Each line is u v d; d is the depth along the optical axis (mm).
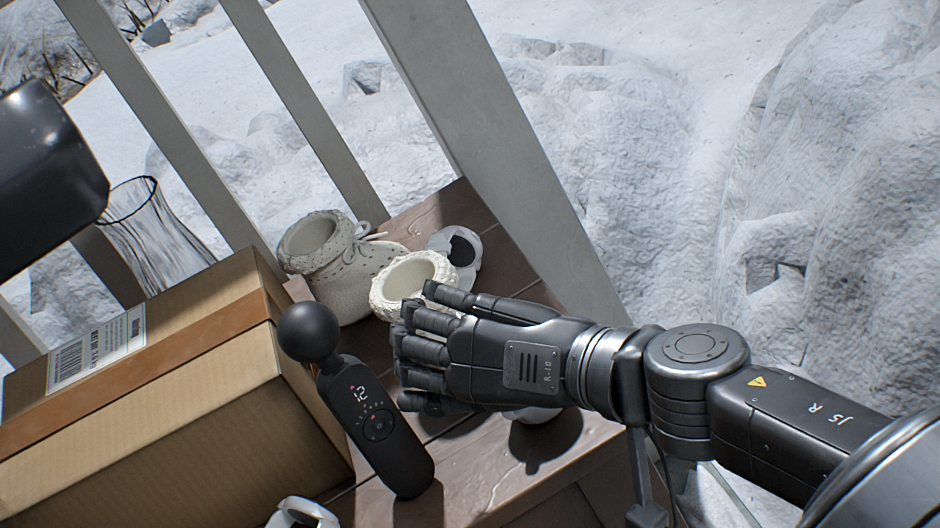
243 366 1155
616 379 954
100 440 1164
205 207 1451
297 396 1144
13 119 376
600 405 959
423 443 1196
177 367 1194
